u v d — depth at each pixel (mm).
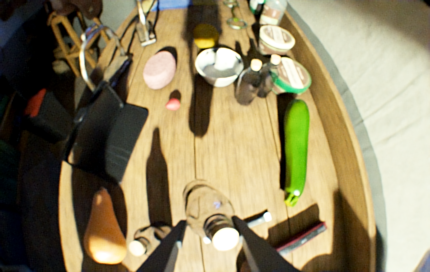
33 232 418
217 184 247
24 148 699
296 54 413
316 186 269
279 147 292
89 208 182
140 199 214
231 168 262
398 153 167
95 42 1356
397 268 97
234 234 79
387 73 179
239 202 239
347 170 254
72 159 208
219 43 399
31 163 705
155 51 355
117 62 300
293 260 204
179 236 78
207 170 254
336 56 300
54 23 564
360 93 249
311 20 360
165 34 391
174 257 60
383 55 179
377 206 194
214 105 309
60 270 392
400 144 164
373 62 205
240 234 80
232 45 403
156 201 218
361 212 204
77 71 1160
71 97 1112
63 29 796
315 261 203
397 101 167
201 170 252
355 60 247
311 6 342
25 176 616
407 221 122
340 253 211
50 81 1128
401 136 162
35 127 593
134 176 227
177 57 354
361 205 207
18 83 660
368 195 201
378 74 199
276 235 222
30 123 513
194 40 375
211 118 296
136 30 390
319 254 210
